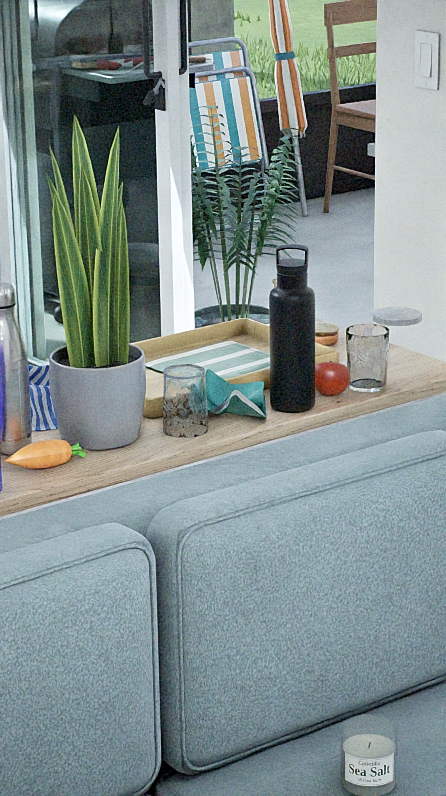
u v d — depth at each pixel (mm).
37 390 3024
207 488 2711
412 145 3956
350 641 2720
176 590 2536
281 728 2691
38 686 2396
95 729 2475
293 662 2657
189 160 4865
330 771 2664
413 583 2775
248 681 2615
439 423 2960
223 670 2592
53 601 2384
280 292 2959
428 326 4035
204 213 5340
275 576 2597
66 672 2417
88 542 2444
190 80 6140
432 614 2814
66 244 2772
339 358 3281
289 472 2671
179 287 4905
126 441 2873
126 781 2543
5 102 5409
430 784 2615
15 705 2387
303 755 2705
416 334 4072
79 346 2844
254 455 2834
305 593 2648
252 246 7256
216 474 2762
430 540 2777
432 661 2844
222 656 2583
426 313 4031
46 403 3017
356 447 2863
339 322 6270
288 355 2978
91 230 2769
